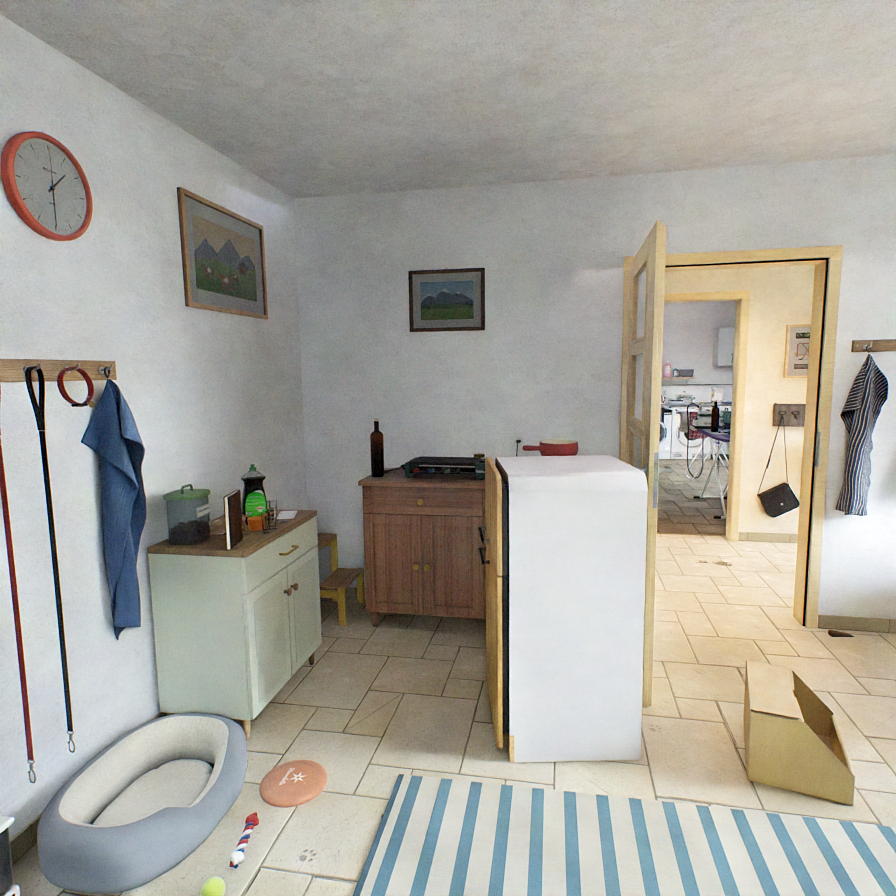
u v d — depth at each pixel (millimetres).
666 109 2503
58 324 2010
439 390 3685
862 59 2133
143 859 1741
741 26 1910
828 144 2938
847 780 2060
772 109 2525
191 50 2005
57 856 1723
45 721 1982
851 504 3195
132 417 2184
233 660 2406
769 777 2160
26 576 1903
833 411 3298
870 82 2307
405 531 3377
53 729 2013
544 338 3530
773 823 1983
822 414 3297
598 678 2259
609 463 2415
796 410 4961
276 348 3502
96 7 1773
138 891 1764
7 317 1830
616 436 3526
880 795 2117
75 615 2093
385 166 3141
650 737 2449
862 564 3370
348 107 2440
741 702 2698
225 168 2971
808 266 4827
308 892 1747
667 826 1971
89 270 2137
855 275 3196
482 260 3538
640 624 2235
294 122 2580
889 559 3342
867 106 2519
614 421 3517
